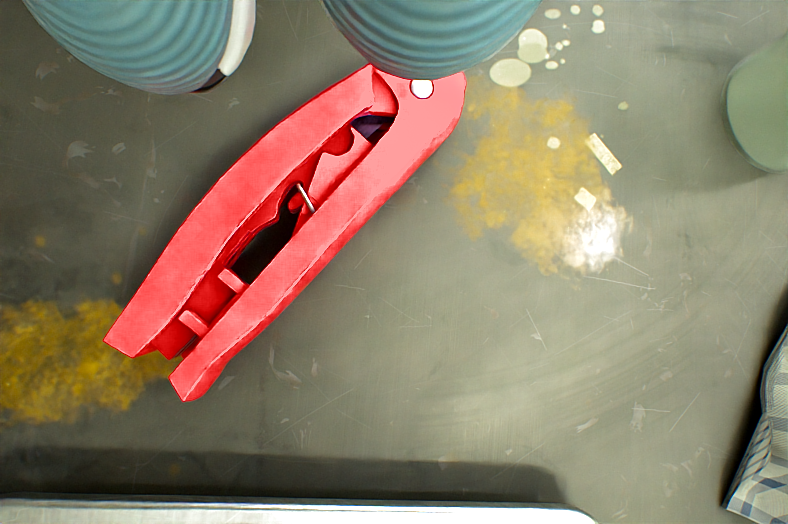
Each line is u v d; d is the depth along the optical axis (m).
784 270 0.168
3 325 0.120
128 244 0.128
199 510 0.109
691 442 0.155
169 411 0.126
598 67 0.161
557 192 0.153
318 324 0.135
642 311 0.156
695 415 0.156
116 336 0.104
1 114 0.124
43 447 0.120
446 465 0.139
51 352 0.121
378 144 0.120
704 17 0.171
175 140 0.132
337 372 0.135
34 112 0.126
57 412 0.121
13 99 0.125
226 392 0.129
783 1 0.179
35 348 0.121
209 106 0.135
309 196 0.120
